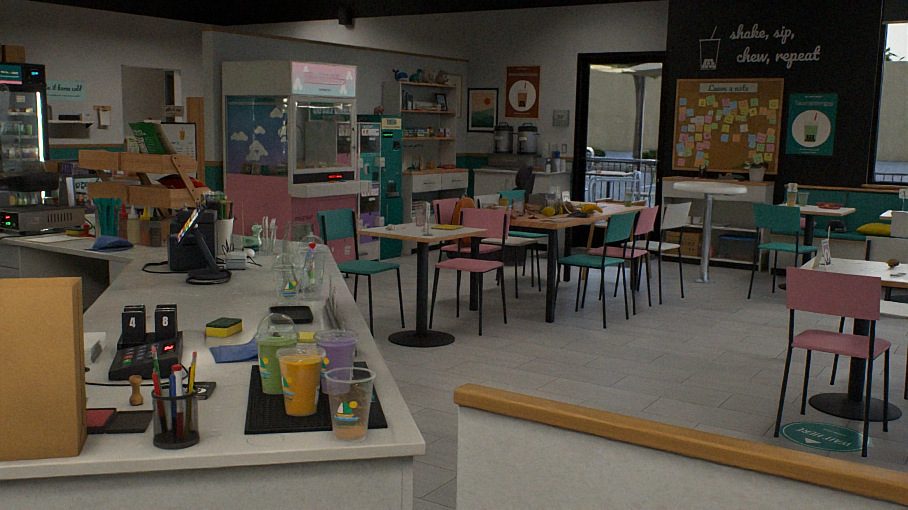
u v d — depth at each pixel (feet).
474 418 5.279
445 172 32.929
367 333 8.129
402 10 37.500
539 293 25.082
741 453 4.385
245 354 7.164
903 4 27.291
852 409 15.010
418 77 32.258
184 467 5.119
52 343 4.942
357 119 28.957
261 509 5.319
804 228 28.264
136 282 10.377
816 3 28.692
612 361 18.045
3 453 4.971
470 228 19.582
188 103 26.605
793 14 29.108
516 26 34.666
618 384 16.454
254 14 42.134
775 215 24.028
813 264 14.875
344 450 5.303
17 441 4.979
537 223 21.074
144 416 5.740
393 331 20.226
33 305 4.887
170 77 46.070
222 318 8.145
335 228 20.335
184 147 22.344
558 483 5.015
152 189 13.637
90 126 37.834
